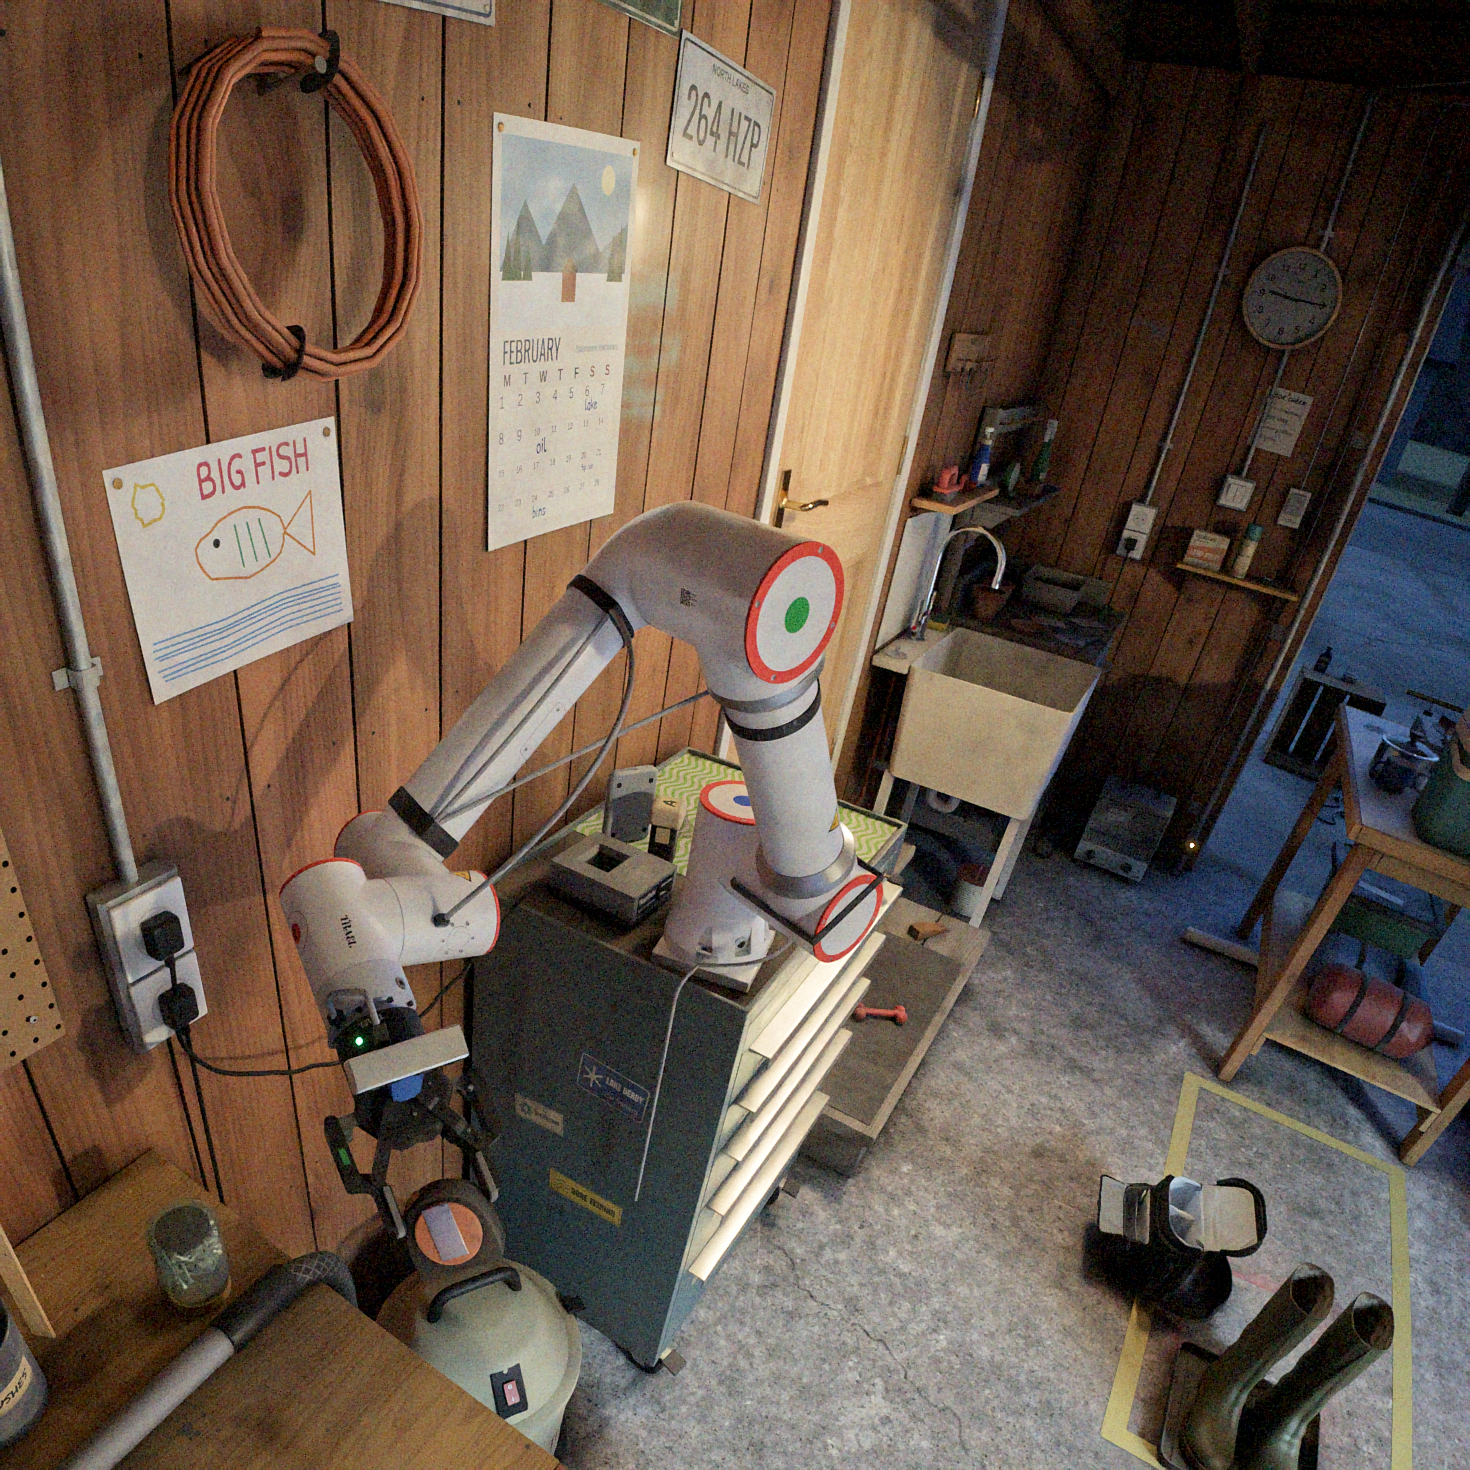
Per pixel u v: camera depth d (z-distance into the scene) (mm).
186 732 909
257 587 901
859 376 1850
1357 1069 2410
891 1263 2131
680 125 1082
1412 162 2178
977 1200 2281
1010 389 2852
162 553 803
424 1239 721
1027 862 3588
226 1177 1253
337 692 1053
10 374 637
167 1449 835
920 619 2806
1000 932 3198
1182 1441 1775
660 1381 1892
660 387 1302
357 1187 722
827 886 1042
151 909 916
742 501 1654
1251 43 2069
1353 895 2629
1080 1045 2752
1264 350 2667
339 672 1043
